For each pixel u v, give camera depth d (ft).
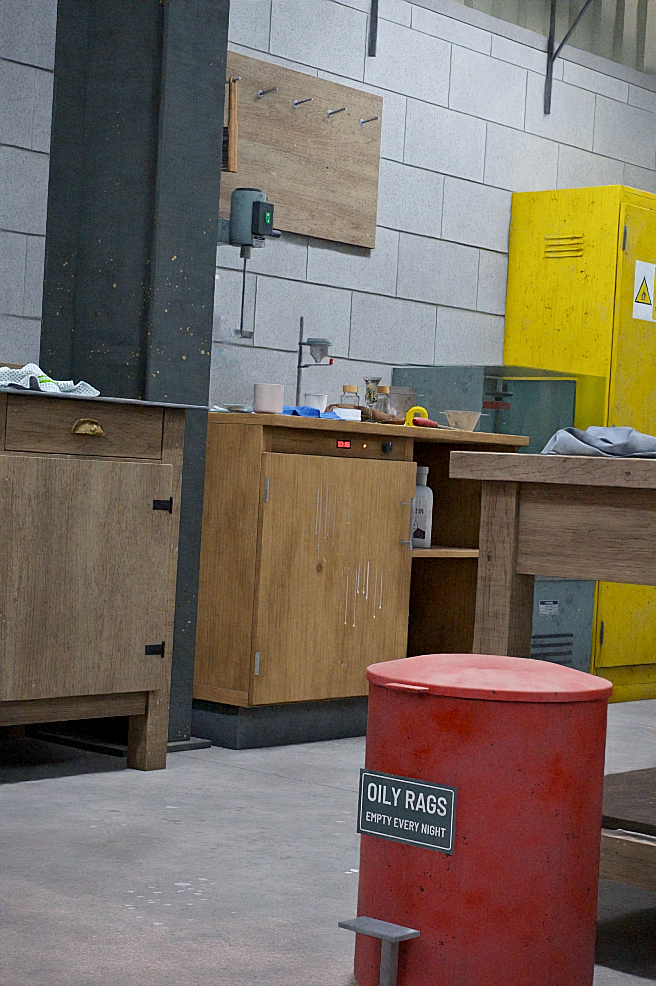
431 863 7.980
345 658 16.534
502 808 7.918
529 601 9.824
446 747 7.958
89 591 13.845
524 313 21.242
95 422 13.856
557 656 19.672
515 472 9.527
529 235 21.230
